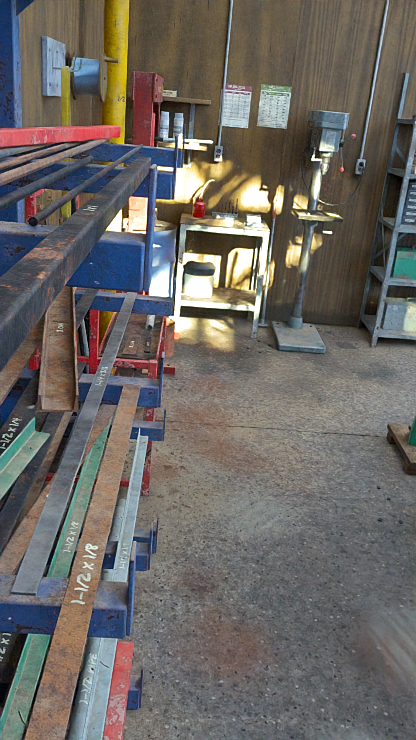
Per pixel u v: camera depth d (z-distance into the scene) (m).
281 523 2.648
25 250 0.621
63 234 0.501
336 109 4.585
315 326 5.151
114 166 1.214
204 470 2.978
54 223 2.789
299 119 4.607
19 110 1.839
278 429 3.427
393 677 1.965
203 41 4.408
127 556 1.566
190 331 4.771
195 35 4.394
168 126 4.501
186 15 4.347
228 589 2.259
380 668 1.992
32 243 0.619
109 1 2.937
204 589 2.248
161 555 2.395
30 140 1.336
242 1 4.319
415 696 1.907
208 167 4.725
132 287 0.637
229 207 4.763
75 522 1.672
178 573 2.312
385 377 4.260
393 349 4.799
